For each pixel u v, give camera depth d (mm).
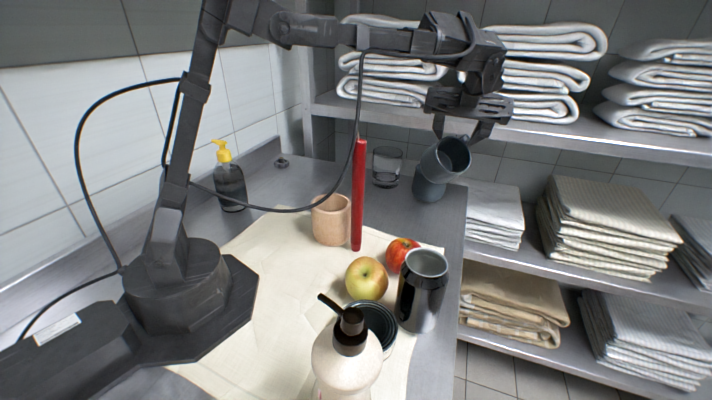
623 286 892
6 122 393
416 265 446
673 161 698
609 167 1140
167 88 594
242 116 814
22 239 432
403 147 1375
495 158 1263
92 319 377
